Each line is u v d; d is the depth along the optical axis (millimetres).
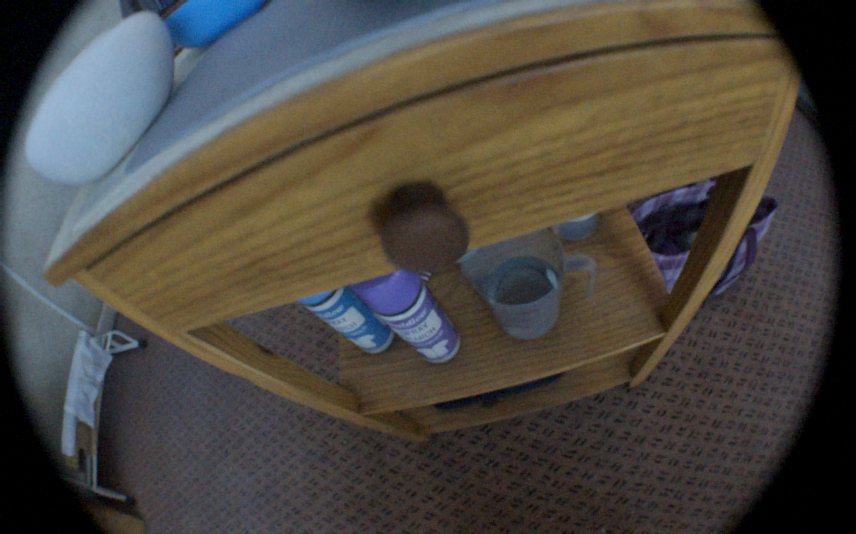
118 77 120
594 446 593
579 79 112
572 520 525
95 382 907
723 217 212
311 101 107
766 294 582
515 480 610
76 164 127
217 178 124
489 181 149
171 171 118
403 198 145
